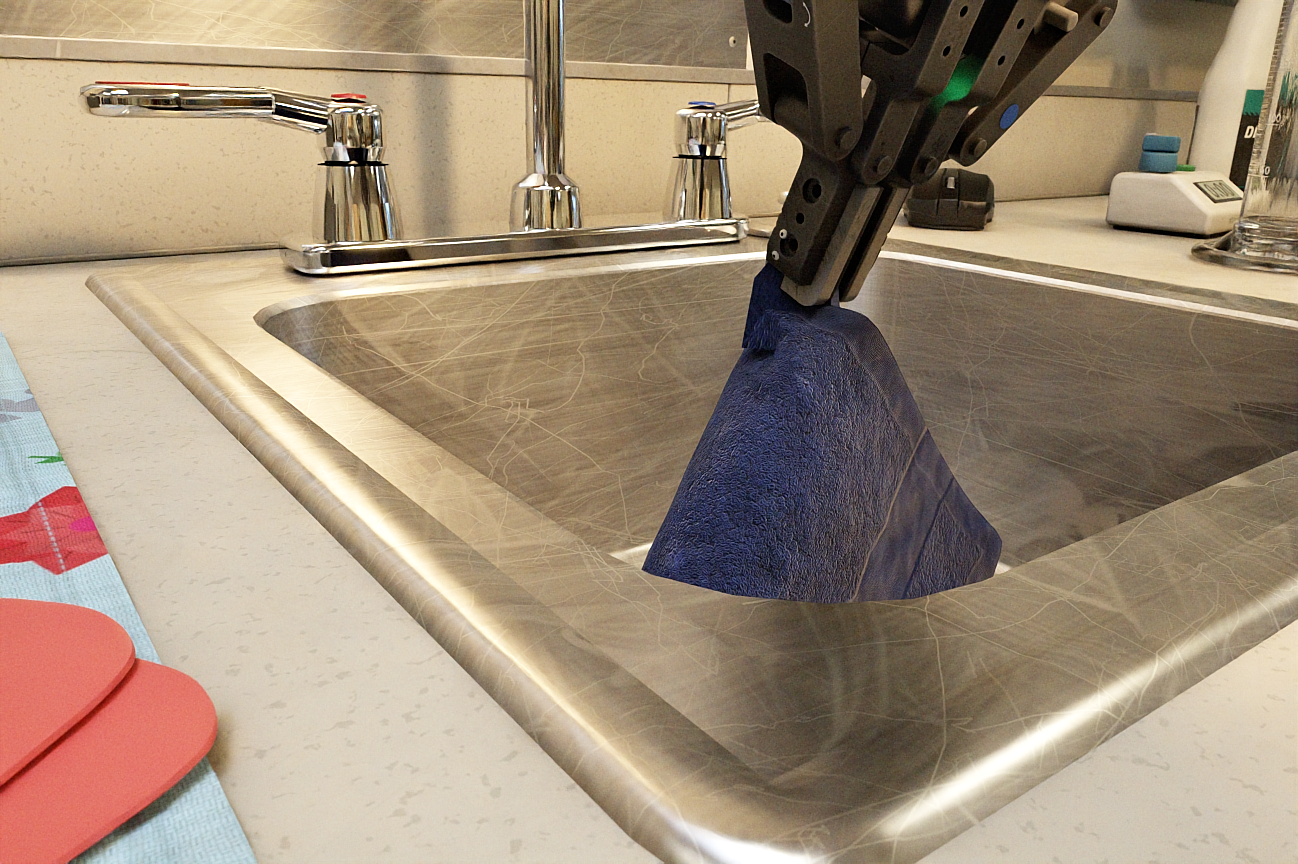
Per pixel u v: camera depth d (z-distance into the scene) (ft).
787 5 0.712
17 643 0.444
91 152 1.546
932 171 0.858
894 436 0.985
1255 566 0.593
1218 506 0.695
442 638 0.511
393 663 0.493
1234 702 0.479
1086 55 3.101
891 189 0.856
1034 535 1.664
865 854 0.365
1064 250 1.974
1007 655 0.500
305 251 1.429
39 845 0.348
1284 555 0.608
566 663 0.473
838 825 0.372
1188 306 1.434
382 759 0.422
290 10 1.714
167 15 1.607
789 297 0.926
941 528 1.070
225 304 1.255
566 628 0.512
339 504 0.650
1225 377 1.397
